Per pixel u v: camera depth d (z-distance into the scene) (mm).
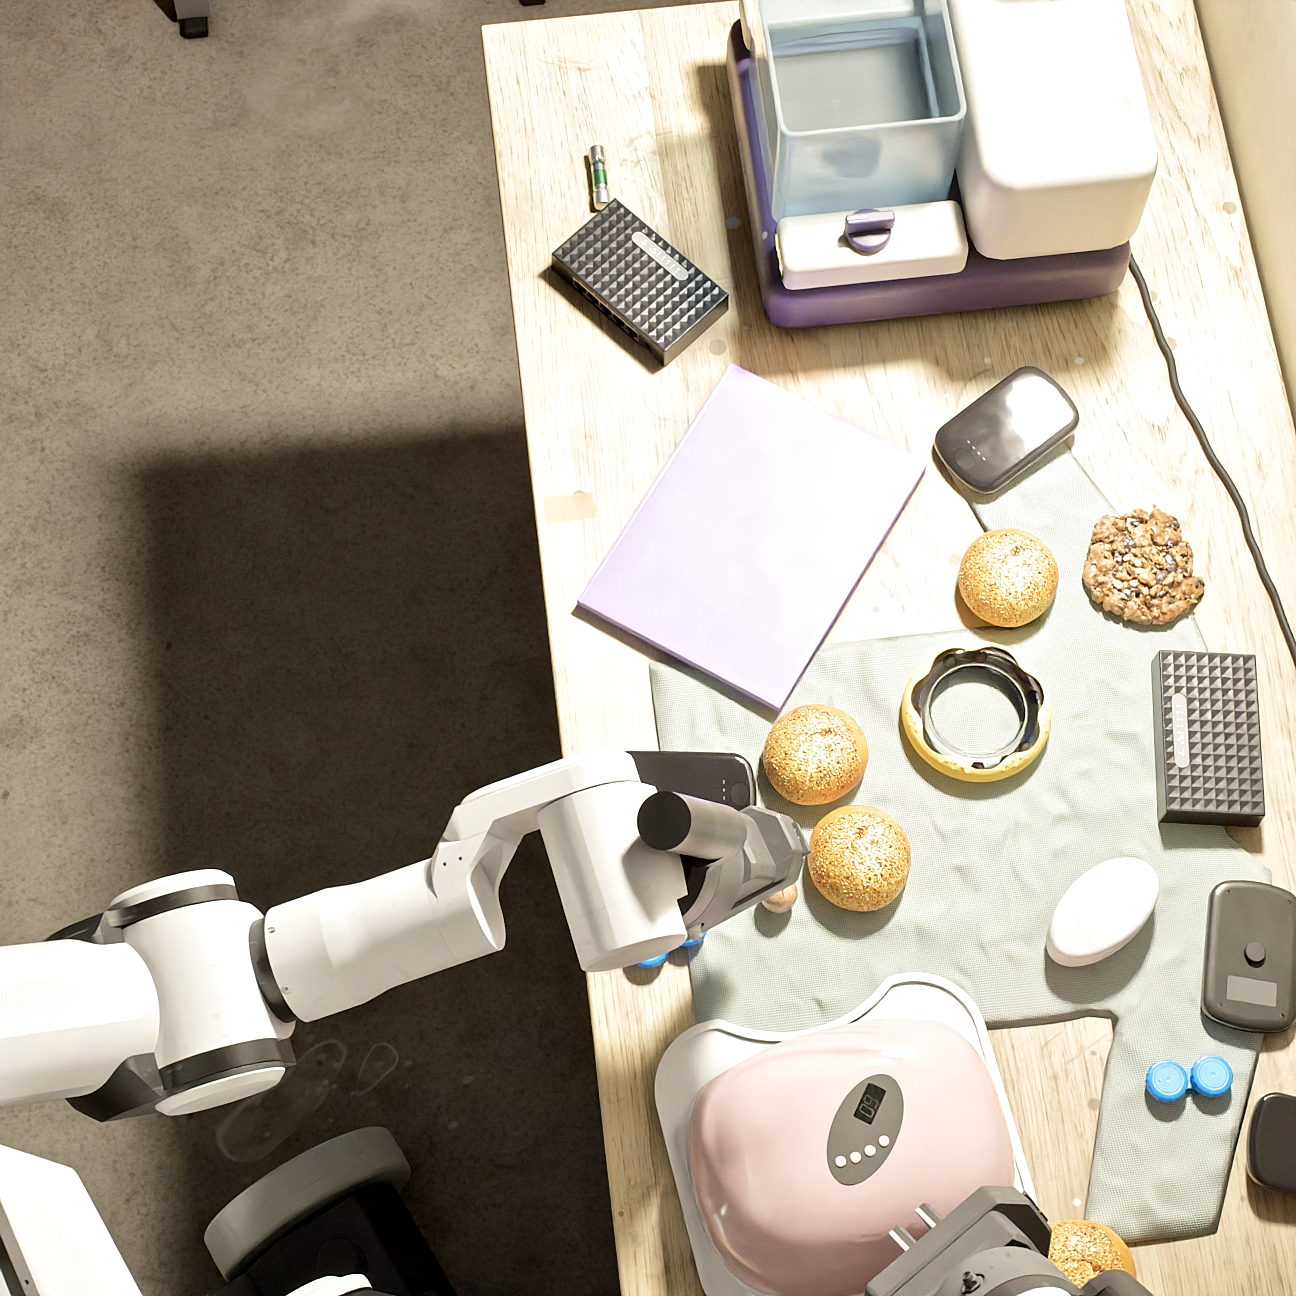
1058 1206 1768
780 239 1937
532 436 1994
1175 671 1887
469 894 1541
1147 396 2003
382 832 2736
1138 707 1903
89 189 3040
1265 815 1847
